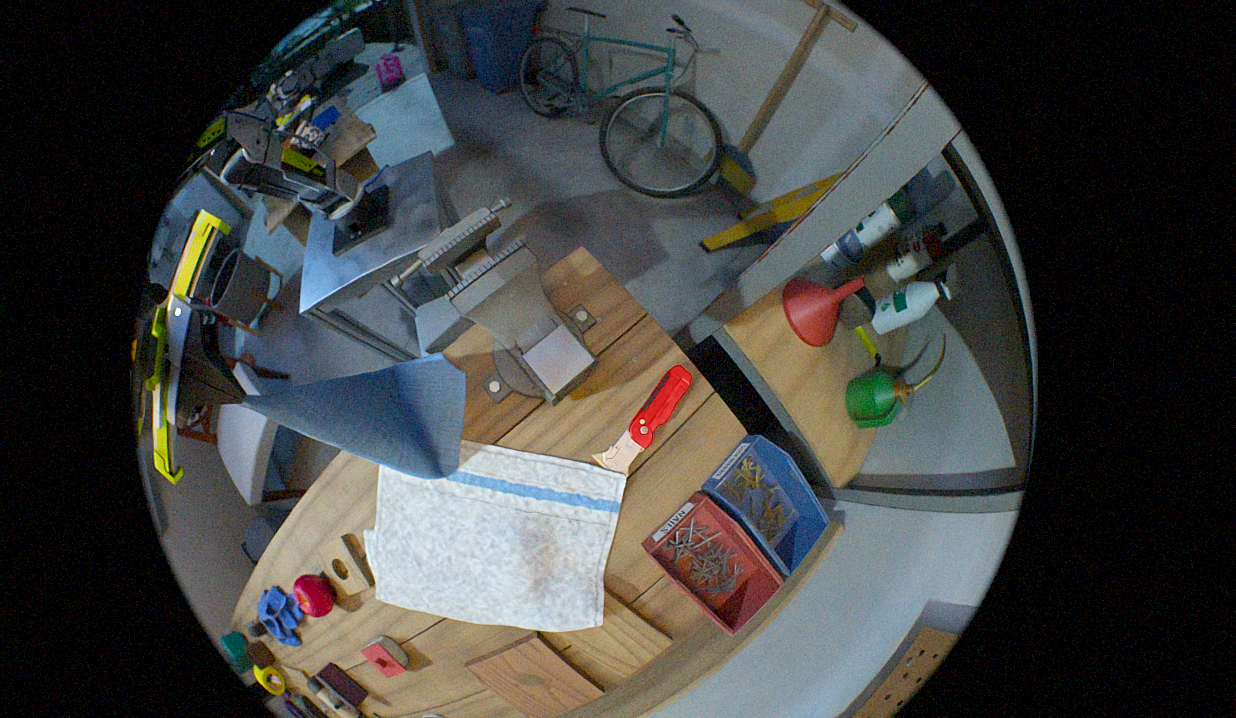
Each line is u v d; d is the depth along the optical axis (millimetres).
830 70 441
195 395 66
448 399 386
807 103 706
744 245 1533
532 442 386
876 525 252
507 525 349
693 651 310
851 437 369
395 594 317
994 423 100
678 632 346
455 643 319
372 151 1526
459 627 327
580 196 1504
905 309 320
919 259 343
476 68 1470
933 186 407
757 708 156
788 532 377
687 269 1463
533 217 1457
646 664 332
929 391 290
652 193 1500
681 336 497
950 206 333
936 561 112
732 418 411
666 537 336
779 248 228
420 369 389
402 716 253
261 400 118
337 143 670
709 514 380
